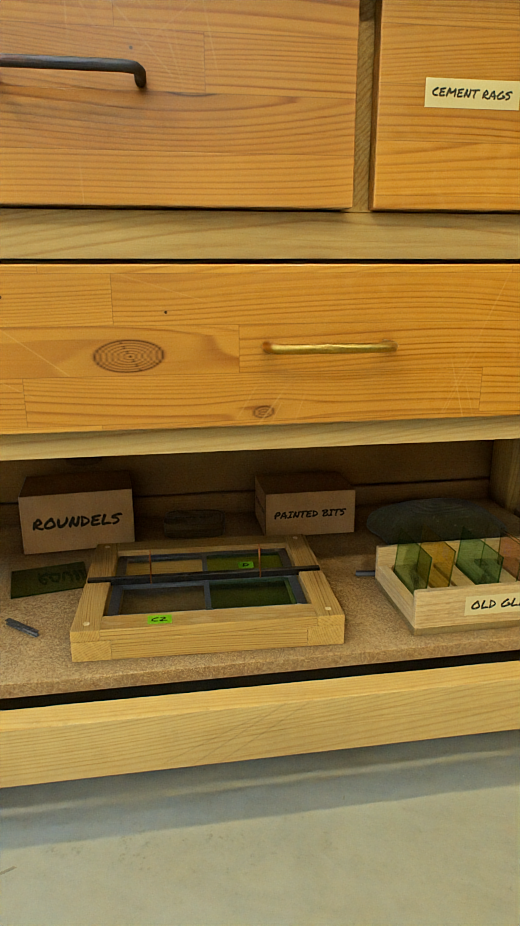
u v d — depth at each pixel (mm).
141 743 685
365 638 791
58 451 583
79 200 512
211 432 600
